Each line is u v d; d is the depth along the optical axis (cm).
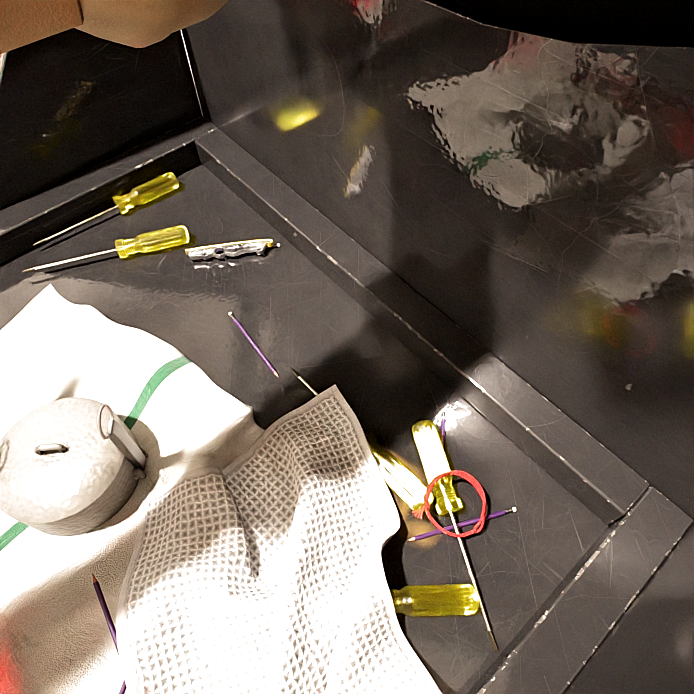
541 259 49.4
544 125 41.1
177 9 25.2
